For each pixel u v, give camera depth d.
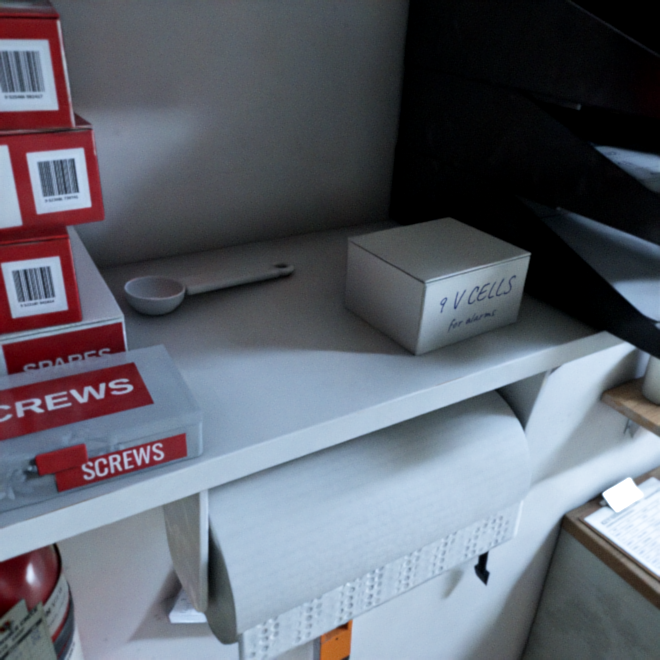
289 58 0.549
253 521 0.430
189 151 0.540
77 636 0.576
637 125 0.690
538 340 0.468
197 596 0.442
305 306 0.498
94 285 0.408
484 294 0.454
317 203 0.628
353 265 0.477
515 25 0.485
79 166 0.342
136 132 0.511
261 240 0.613
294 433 0.363
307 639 0.476
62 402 0.326
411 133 0.617
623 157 0.607
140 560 0.711
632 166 0.579
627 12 0.672
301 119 0.580
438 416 0.525
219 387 0.398
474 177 0.557
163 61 0.498
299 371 0.418
